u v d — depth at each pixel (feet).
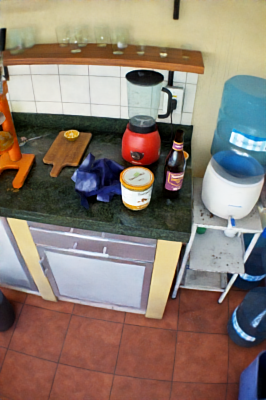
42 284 5.219
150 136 3.954
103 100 4.544
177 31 3.637
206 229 5.009
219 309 5.603
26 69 4.322
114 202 3.679
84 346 5.029
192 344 5.071
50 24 3.787
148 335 5.224
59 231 3.973
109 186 3.611
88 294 5.179
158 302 4.959
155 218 3.494
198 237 4.879
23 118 4.948
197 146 4.889
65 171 4.113
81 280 4.880
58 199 3.700
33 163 4.244
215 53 3.757
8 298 5.676
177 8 3.250
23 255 4.595
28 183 3.916
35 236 4.110
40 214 3.531
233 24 3.404
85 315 5.506
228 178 3.775
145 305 5.109
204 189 4.189
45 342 5.038
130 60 3.314
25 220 3.671
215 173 3.872
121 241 3.873
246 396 3.731
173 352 4.963
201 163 5.116
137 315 5.533
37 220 3.626
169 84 4.118
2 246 4.581
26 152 4.451
